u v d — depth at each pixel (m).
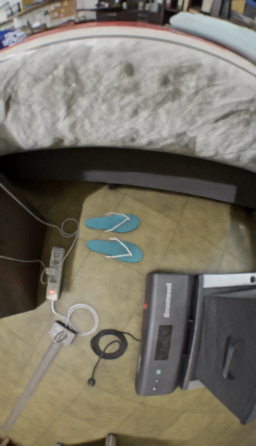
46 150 0.511
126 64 0.151
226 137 0.250
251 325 0.285
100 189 0.827
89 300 0.676
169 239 0.756
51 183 0.840
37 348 0.597
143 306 0.614
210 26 0.163
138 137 0.300
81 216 0.785
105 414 0.485
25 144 0.317
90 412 0.487
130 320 0.652
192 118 0.233
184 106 0.213
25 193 0.825
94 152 0.519
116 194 0.819
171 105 0.217
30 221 0.603
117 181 0.679
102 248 0.727
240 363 0.266
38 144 0.322
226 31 0.140
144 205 0.803
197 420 0.432
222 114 0.203
